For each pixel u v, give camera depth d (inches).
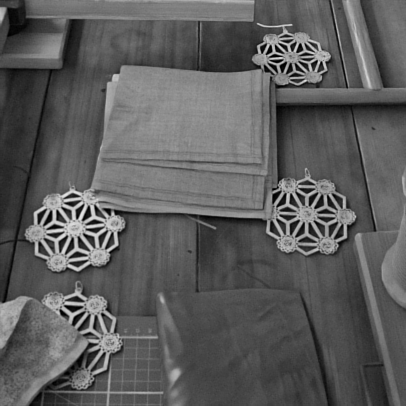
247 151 32.42
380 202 31.72
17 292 27.18
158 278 28.19
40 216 29.87
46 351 24.79
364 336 26.95
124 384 24.76
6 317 24.51
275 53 38.22
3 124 33.43
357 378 25.69
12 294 27.09
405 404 24.04
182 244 29.45
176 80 35.41
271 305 27.18
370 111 35.78
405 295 26.86
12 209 30.00
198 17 37.39
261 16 40.61
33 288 27.38
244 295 27.29
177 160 31.78
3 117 33.75
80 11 36.70
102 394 24.41
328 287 28.44
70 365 24.66
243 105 34.37
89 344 25.76
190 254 29.12
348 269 29.11
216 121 33.62
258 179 31.60
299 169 32.80
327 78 37.31
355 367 26.00
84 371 24.88
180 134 32.87
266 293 27.56
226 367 24.93
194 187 31.10
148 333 26.29
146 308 27.19
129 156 31.70
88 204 30.32
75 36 38.32
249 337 25.94
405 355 25.40
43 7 36.42
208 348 25.35
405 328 26.20
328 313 27.59
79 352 25.04
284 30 39.52
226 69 37.28
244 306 26.90
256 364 25.17
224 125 33.47
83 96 35.16
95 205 30.41
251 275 28.60
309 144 33.94
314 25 40.35
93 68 36.64
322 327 27.13
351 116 35.46
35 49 36.12
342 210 31.10
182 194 30.86
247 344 25.71
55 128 33.52
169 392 24.03
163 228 29.95
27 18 37.35
